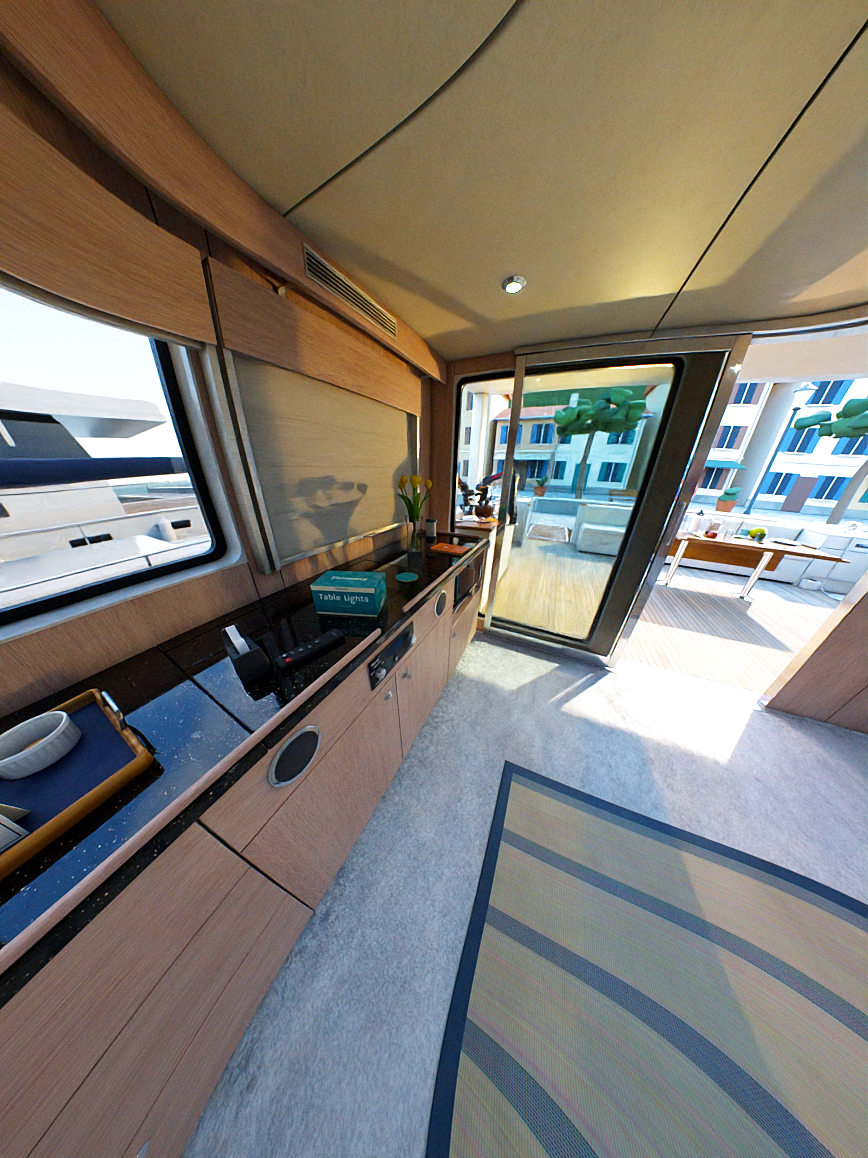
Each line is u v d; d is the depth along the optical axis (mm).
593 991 543
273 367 680
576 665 1713
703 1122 433
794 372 1431
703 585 3012
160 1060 310
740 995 532
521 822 906
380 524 1319
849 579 2744
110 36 307
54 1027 214
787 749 1101
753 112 358
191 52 313
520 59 310
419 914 685
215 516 724
